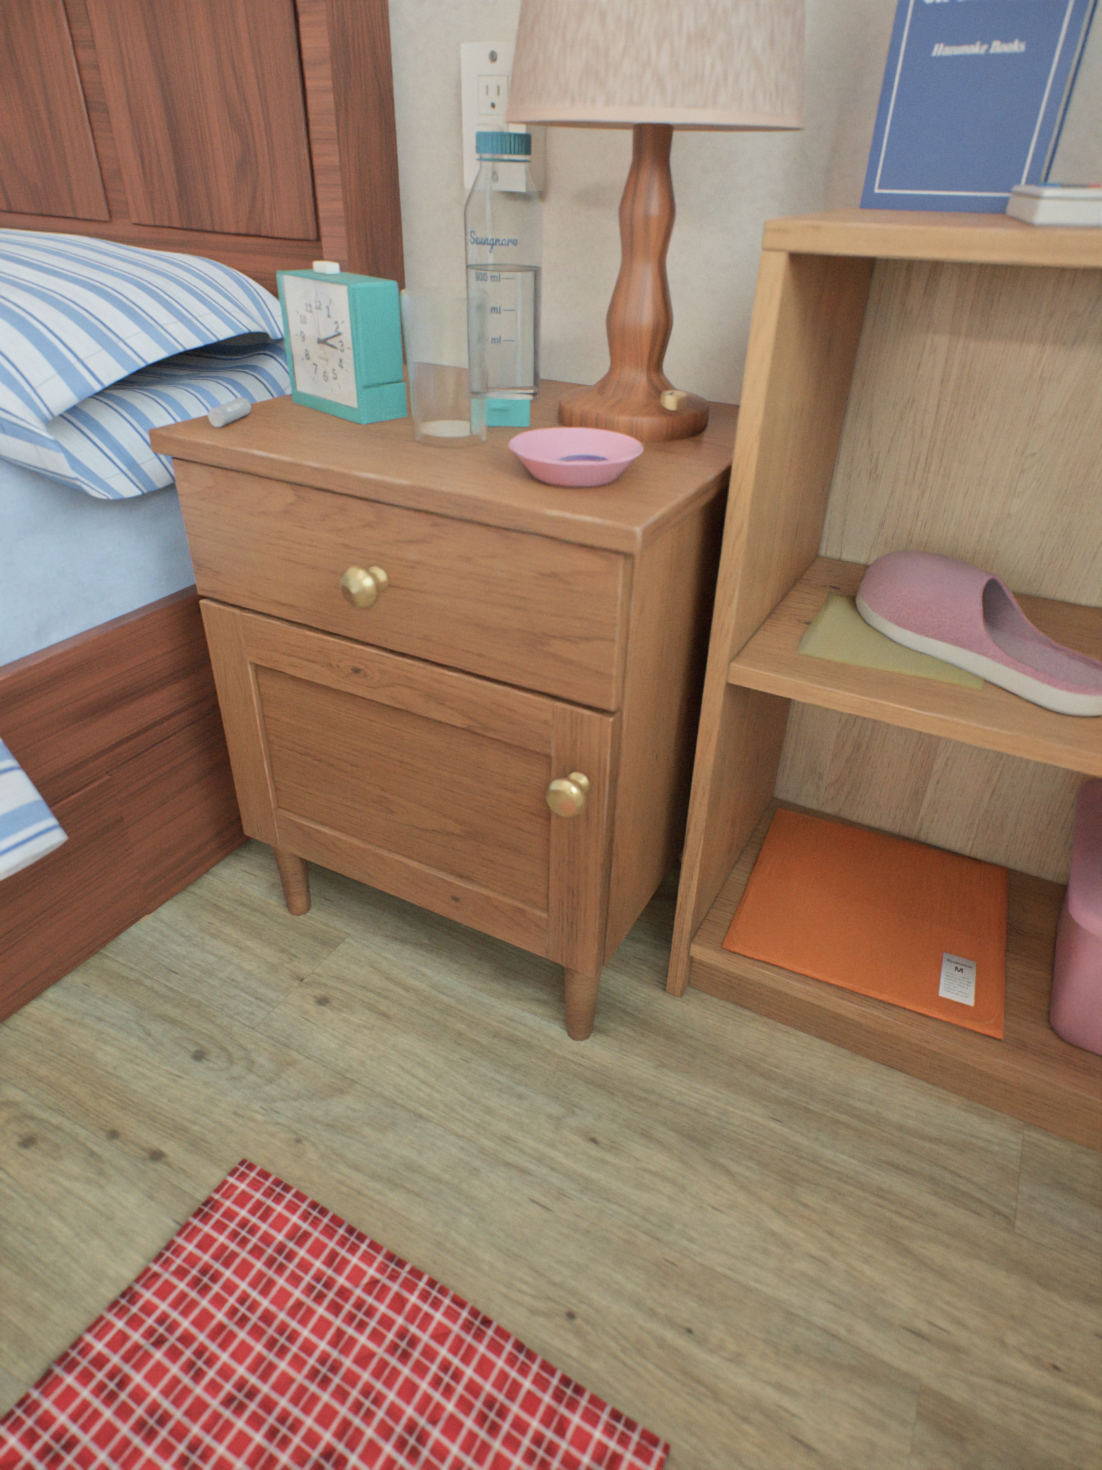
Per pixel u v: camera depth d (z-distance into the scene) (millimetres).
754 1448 641
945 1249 760
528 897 837
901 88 711
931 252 569
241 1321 692
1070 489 852
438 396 910
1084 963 793
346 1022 937
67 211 1226
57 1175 794
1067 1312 723
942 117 704
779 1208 784
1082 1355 698
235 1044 911
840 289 761
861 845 1072
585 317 1010
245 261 1137
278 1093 865
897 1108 870
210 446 746
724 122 630
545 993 976
